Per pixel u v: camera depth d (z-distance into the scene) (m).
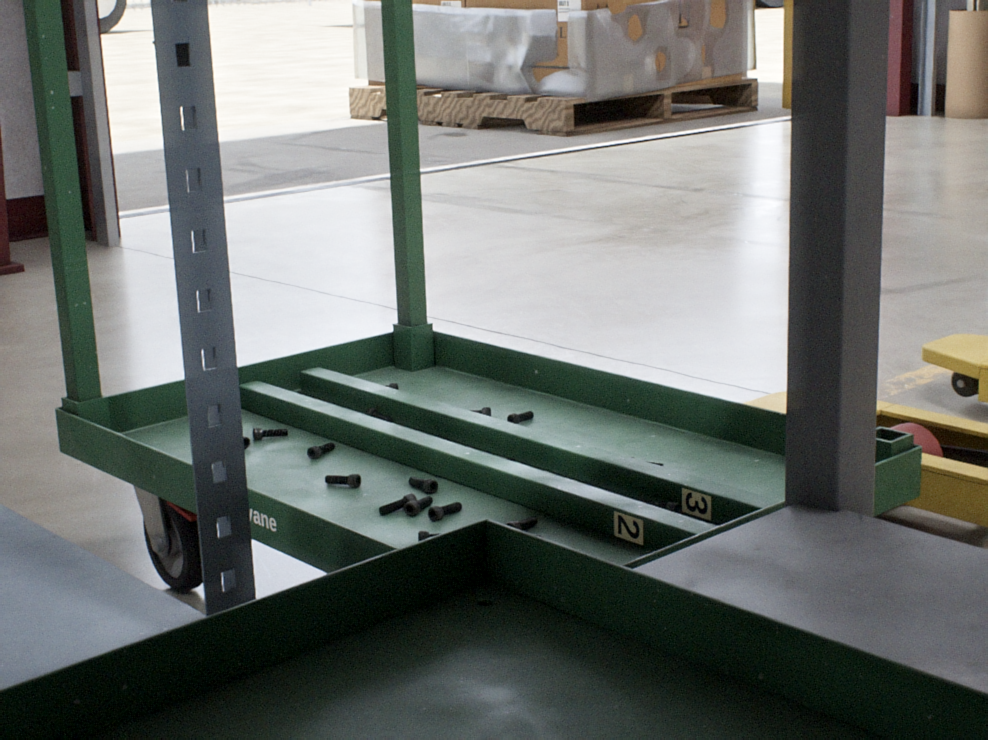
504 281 2.813
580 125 5.299
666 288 2.704
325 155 4.842
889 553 0.952
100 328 2.549
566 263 2.962
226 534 1.039
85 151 3.349
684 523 1.130
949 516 1.490
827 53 0.959
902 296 2.577
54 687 0.670
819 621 0.859
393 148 1.630
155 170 4.615
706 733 0.671
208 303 0.995
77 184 1.380
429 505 1.260
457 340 1.664
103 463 1.382
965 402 1.961
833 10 0.949
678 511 1.214
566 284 2.768
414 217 1.647
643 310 2.541
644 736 0.671
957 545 0.961
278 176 4.380
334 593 0.771
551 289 2.730
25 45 3.423
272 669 0.748
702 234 3.222
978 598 0.882
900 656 0.813
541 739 0.671
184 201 0.942
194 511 1.270
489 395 1.577
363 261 3.055
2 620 1.085
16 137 3.446
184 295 0.953
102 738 0.686
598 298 2.643
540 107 5.181
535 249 3.119
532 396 1.568
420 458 1.343
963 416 1.903
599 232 3.289
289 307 2.658
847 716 0.675
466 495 1.281
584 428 1.454
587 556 0.780
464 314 2.557
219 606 1.012
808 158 0.985
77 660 1.017
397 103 1.610
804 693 0.690
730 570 0.935
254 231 3.457
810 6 0.961
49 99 1.348
